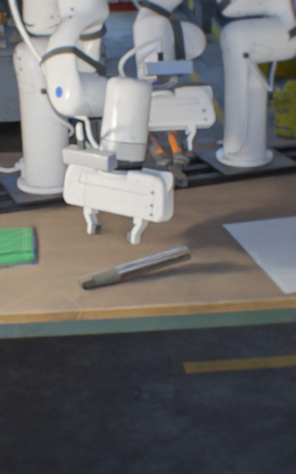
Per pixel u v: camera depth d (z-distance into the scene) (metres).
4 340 3.136
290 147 2.337
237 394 2.790
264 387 2.820
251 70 2.125
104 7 1.701
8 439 2.609
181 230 1.915
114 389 2.839
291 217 1.961
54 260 1.797
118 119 1.618
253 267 1.743
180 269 1.745
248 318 1.663
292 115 5.067
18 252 1.790
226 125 2.199
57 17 1.932
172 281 1.700
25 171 2.085
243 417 2.676
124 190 1.642
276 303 1.628
